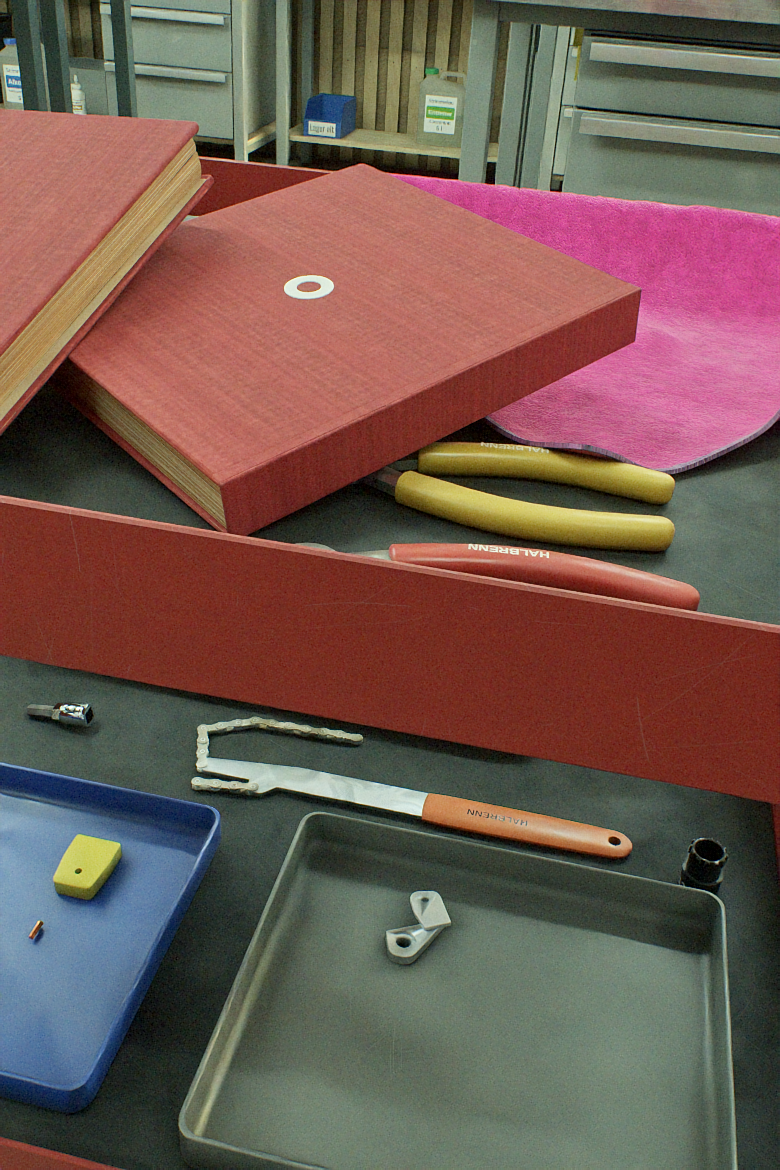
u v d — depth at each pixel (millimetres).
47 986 592
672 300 606
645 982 618
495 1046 577
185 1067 560
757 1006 612
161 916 637
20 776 706
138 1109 539
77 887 637
